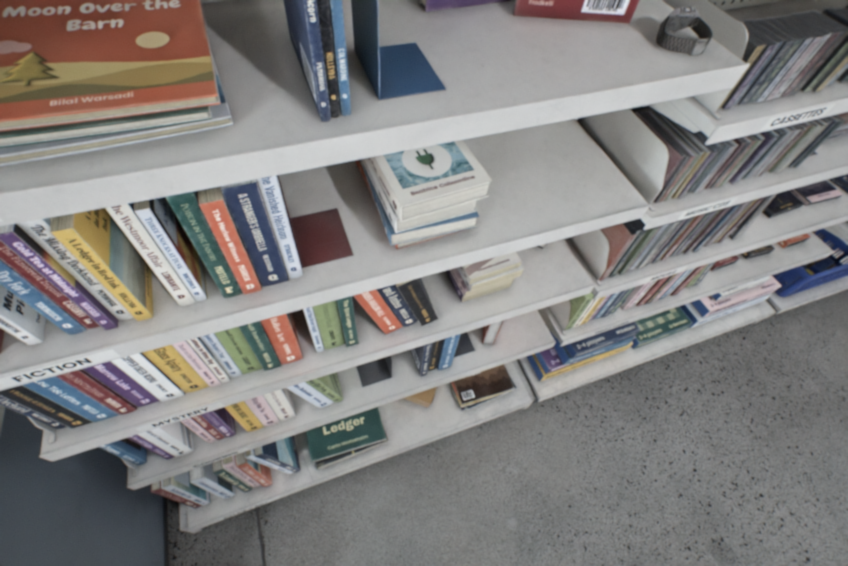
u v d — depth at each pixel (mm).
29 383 670
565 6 649
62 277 531
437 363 1236
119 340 624
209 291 679
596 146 944
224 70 531
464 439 1666
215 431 1064
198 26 500
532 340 1336
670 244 1133
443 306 1020
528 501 1561
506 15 659
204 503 1335
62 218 492
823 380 1915
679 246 1176
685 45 621
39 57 444
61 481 967
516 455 1646
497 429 1695
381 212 733
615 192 868
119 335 628
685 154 832
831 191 1397
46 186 406
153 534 1297
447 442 1655
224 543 1430
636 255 1102
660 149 862
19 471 861
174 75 445
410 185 669
